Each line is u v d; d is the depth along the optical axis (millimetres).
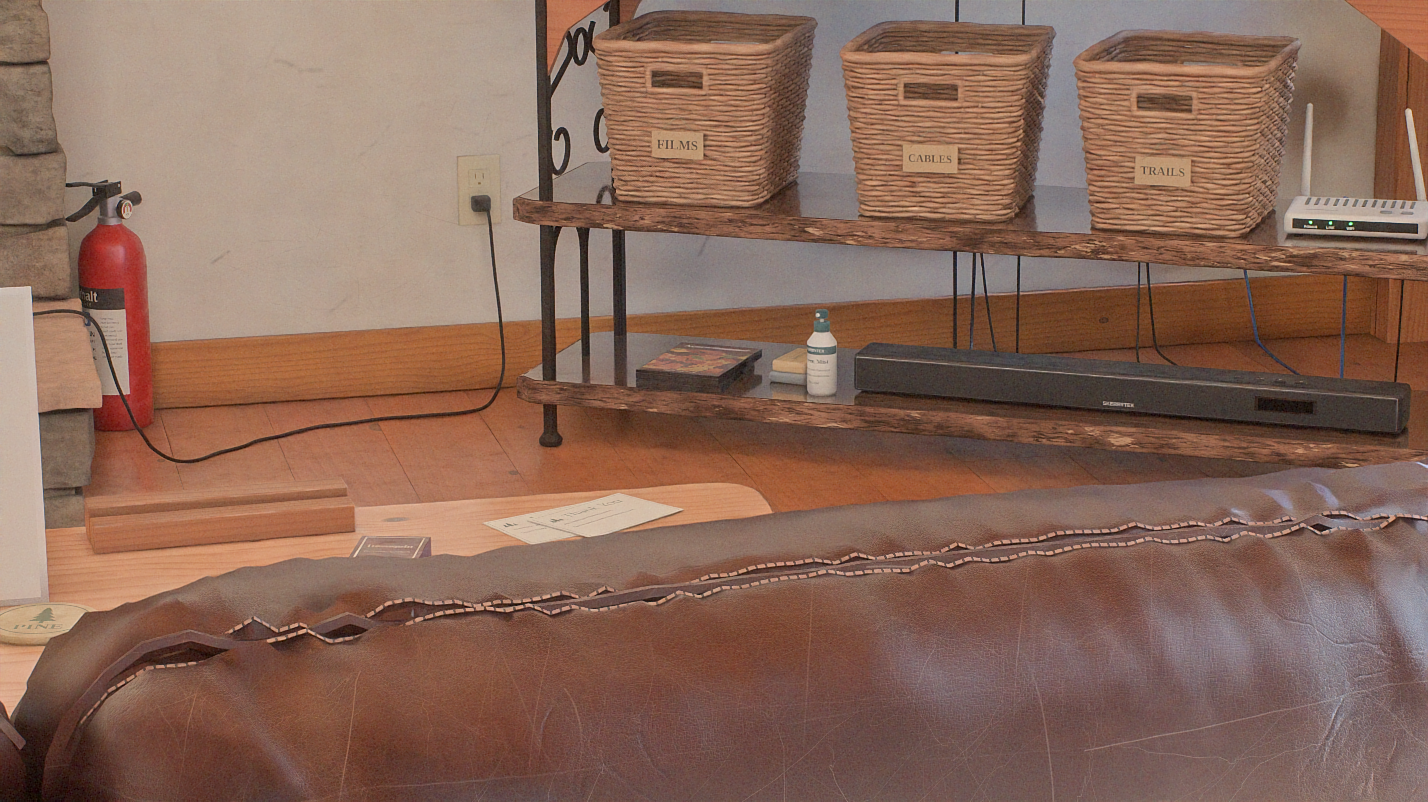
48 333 4991
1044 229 5079
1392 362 5893
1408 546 1344
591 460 5331
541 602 1275
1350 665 1292
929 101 5085
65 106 5508
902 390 5262
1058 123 5886
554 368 5391
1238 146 4959
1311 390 5053
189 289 5623
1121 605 1289
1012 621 1276
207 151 5575
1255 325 5918
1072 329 5967
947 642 1261
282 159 5605
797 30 5301
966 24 5349
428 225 5685
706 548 1316
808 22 5365
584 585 1288
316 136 5609
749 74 5171
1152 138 4995
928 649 1258
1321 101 5983
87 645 1256
